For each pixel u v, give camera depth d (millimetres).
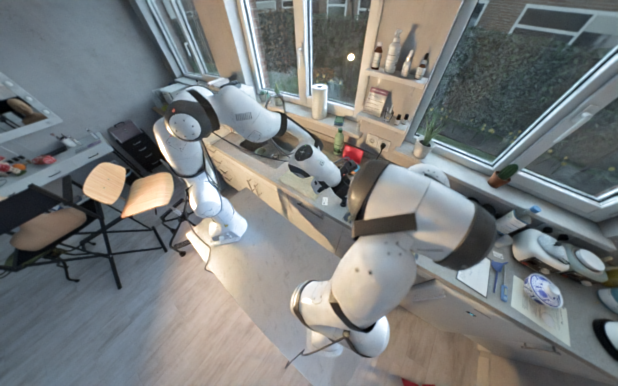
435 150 986
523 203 751
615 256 634
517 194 791
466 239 166
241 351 1133
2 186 1196
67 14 1273
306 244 832
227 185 2214
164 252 1601
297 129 573
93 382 949
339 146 1162
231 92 380
